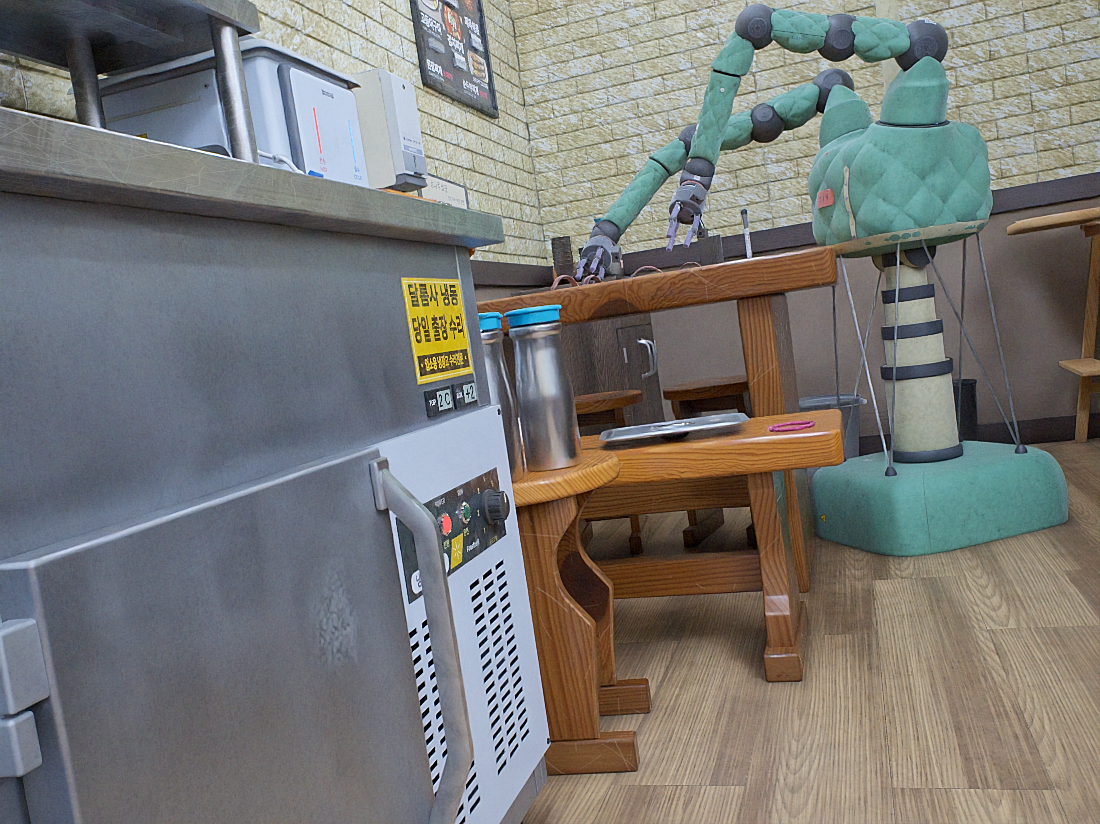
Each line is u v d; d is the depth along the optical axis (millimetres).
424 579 864
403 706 872
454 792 881
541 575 1395
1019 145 3395
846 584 2140
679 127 3736
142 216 677
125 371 644
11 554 544
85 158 575
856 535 2410
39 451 570
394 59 2758
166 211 702
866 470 2461
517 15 3864
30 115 540
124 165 606
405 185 2507
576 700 1405
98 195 617
